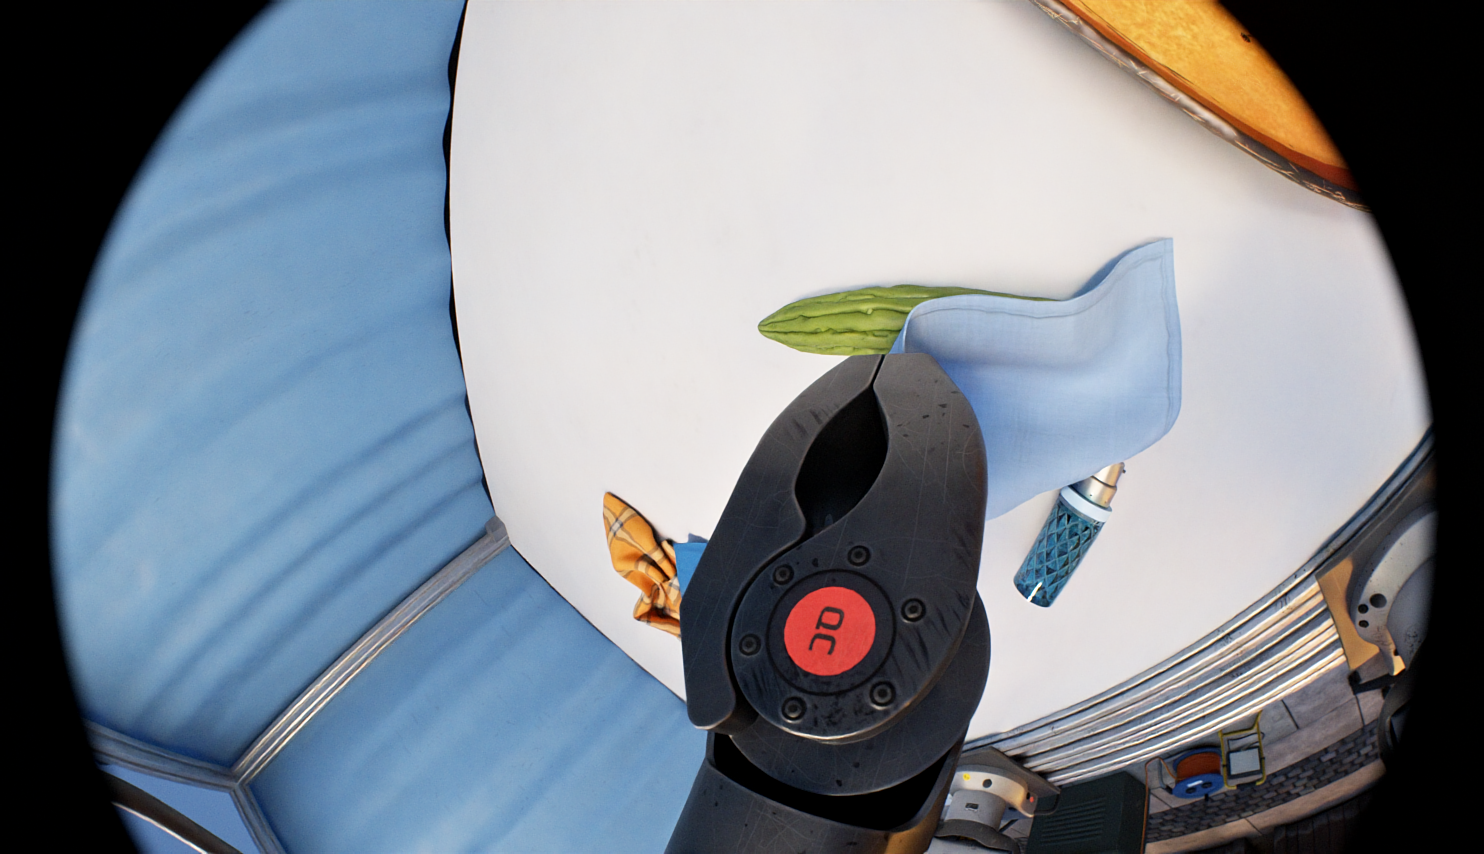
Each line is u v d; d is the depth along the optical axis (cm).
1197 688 16.8
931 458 8.8
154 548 14.5
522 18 14.8
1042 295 14.7
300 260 22.0
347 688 53.8
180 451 16.4
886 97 12.6
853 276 19.8
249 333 20.0
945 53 9.6
